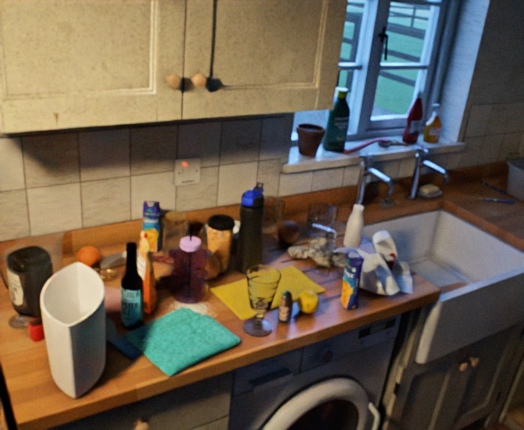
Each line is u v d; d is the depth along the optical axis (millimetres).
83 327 1045
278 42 1376
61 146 1496
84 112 1180
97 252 1567
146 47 1203
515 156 2718
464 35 2299
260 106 1416
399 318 1693
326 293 1572
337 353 1594
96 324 1088
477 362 1975
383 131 2354
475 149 2512
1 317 1320
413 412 1955
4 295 1403
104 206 1639
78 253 1553
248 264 1603
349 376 1692
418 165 2223
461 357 1958
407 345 1753
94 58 1152
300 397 1557
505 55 2366
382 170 2230
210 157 1769
